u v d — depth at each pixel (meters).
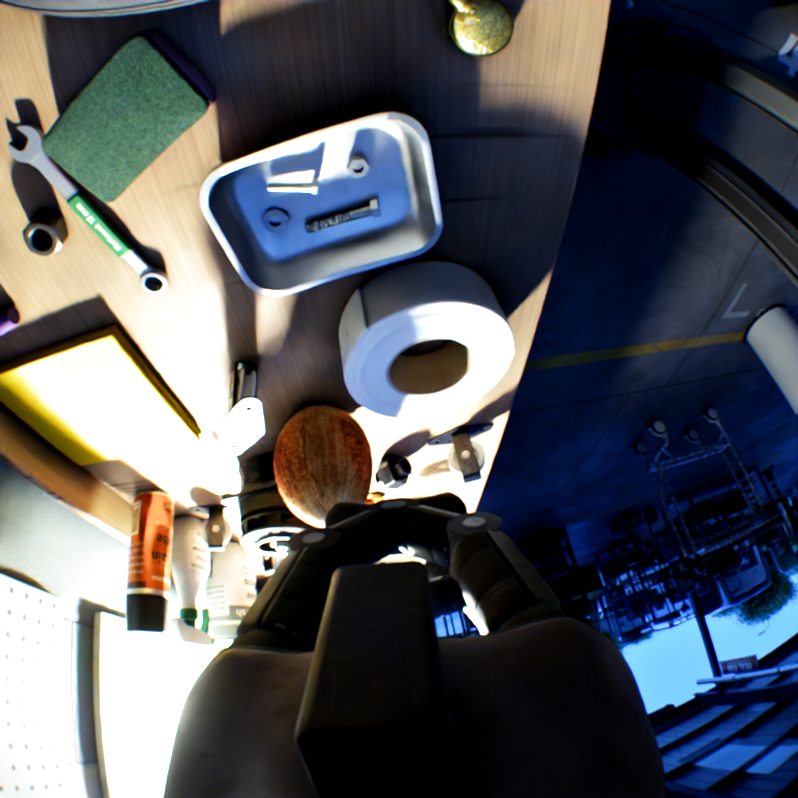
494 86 0.227
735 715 5.462
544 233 0.333
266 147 0.217
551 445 2.568
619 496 3.901
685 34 0.599
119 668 0.474
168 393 0.411
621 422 2.501
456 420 0.559
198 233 0.280
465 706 0.051
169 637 0.640
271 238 0.296
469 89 0.227
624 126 0.835
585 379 2.012
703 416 2.615
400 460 0.597
